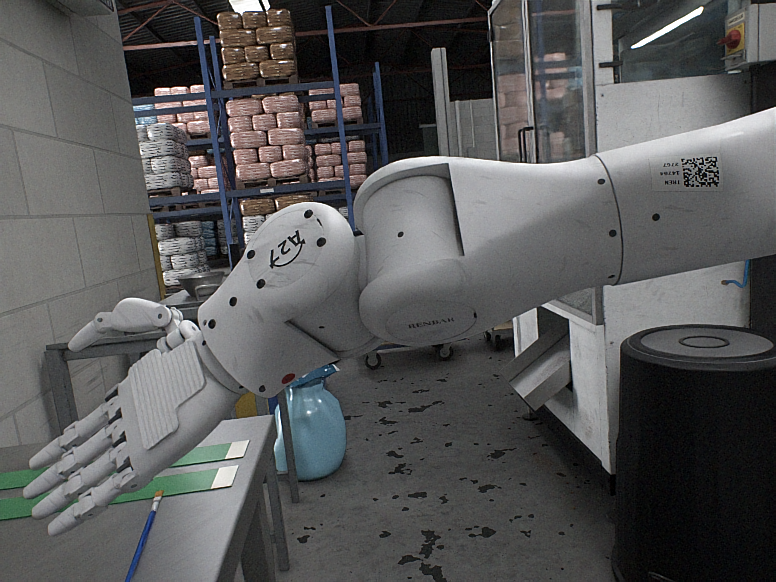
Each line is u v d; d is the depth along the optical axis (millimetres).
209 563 463
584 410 2002
